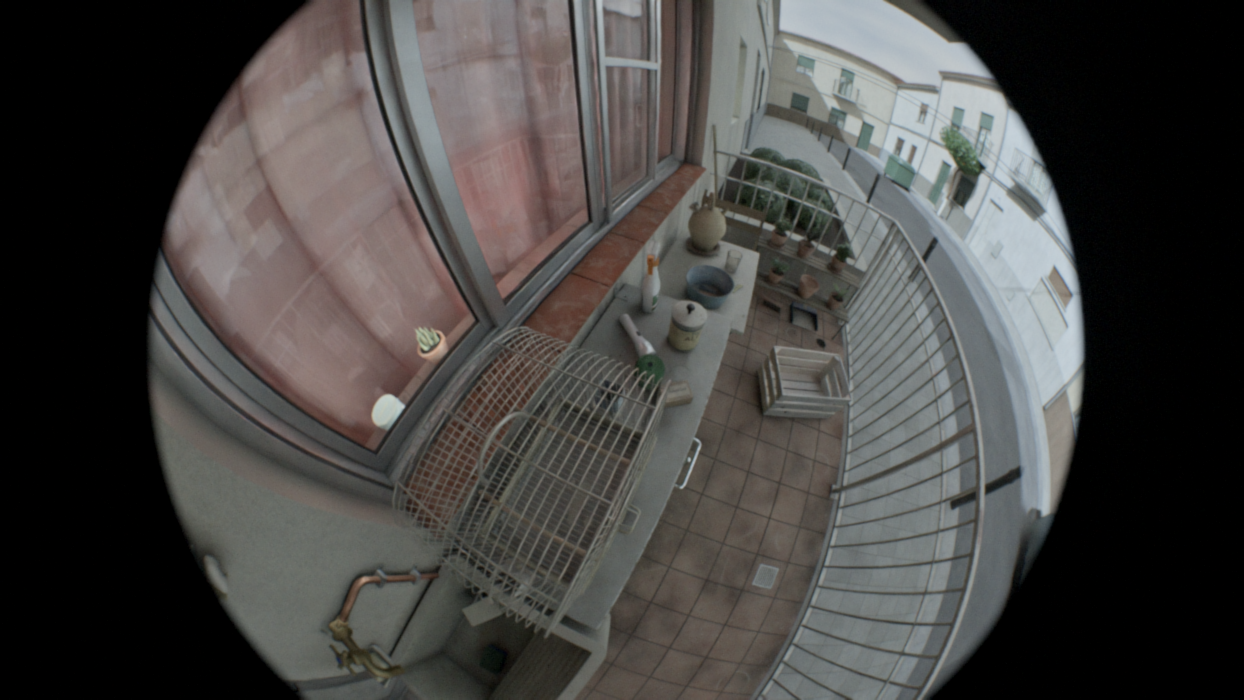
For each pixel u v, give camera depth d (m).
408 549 0.356
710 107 1.111
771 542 1.084
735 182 2.584
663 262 1.193
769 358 1.518
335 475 0.262
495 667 0.409
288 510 0.136
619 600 0.985
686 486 1.307
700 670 0.708
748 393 1.592
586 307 0.719
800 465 1.304
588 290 0.754
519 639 0.501
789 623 0.789
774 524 1.138
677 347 0.756
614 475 0.577
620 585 0.444
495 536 0.482
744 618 0.862
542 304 0.722
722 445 1.421
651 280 0.769
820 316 1.941
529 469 0.579
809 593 0.875
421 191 0.353
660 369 0.655
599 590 0.439
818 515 1.121
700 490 1.289
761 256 2.074
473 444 0.512
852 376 1.474
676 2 0.580
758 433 1.444
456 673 0.352
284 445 0.176
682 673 0.709
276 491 0.125
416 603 0.378
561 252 0.778
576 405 0.613
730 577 1.009
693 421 0.652
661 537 1.165
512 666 0.436
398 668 0.157
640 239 0.897
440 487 0.455
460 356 0.601
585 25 0.369
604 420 0.613
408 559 0.356
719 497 1.259
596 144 0.687
